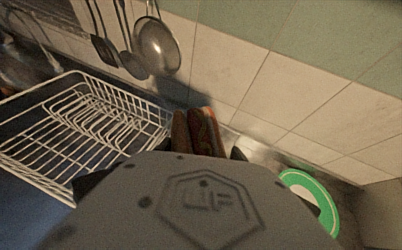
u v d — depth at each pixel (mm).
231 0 278
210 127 153
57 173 382
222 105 487
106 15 410
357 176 482
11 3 513
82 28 498
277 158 539
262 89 388
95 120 505
